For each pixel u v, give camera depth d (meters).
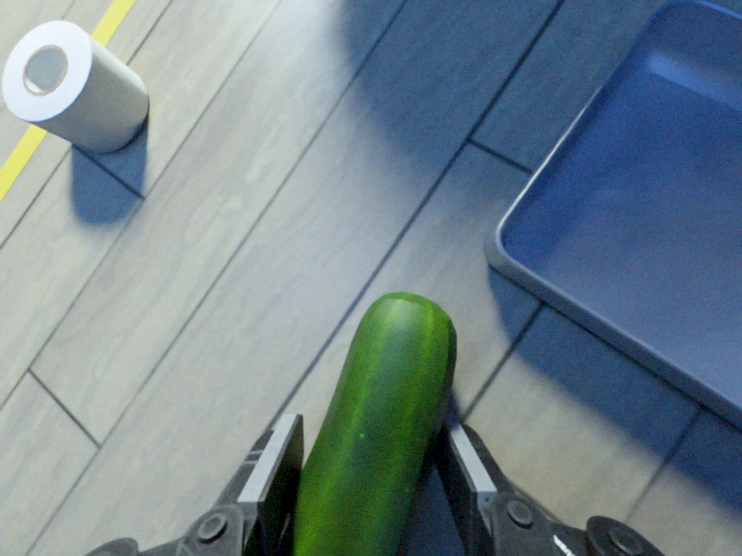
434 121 0.122
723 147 0.102
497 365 0.108
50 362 0.141
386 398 0.073
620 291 0.102
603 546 0.050
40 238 0.151
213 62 0.145
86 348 0.138
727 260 0.098
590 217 0.106
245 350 0.125
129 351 0.134
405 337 0.074
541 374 0.105
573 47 0.116
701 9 0.091
